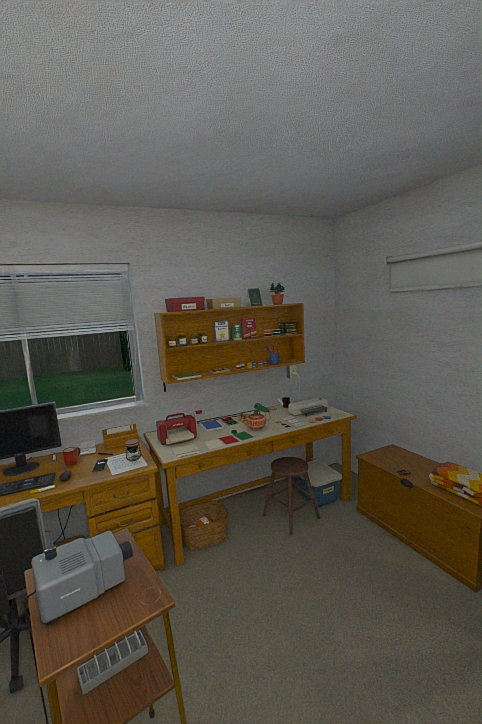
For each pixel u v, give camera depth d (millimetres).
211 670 1632
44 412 2199
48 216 2235
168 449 2341
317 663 1633
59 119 1299
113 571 1003
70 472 2060
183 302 2502
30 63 1002
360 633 1765
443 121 1502
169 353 2668
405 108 1376
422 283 2465
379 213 2737
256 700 1498
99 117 1302
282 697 1503
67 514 2533
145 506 2136
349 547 2374
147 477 2116
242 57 1032
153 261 2553
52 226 2252
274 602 1979
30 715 1495
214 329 2740
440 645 1680
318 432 2666
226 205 2572
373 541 2417
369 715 1419
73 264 2348
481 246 2058
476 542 1923
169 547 2488
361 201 2697
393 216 2627
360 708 1445
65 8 829
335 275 3273
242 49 1000
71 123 1331
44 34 902
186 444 2406
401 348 2715
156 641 1792
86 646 848
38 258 2243
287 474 2538
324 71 1120
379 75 1158
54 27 882
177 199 2354
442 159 1938
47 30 890
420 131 1582
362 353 3092
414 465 2476
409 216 2508
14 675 1595
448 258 2276
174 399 2766
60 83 1097
